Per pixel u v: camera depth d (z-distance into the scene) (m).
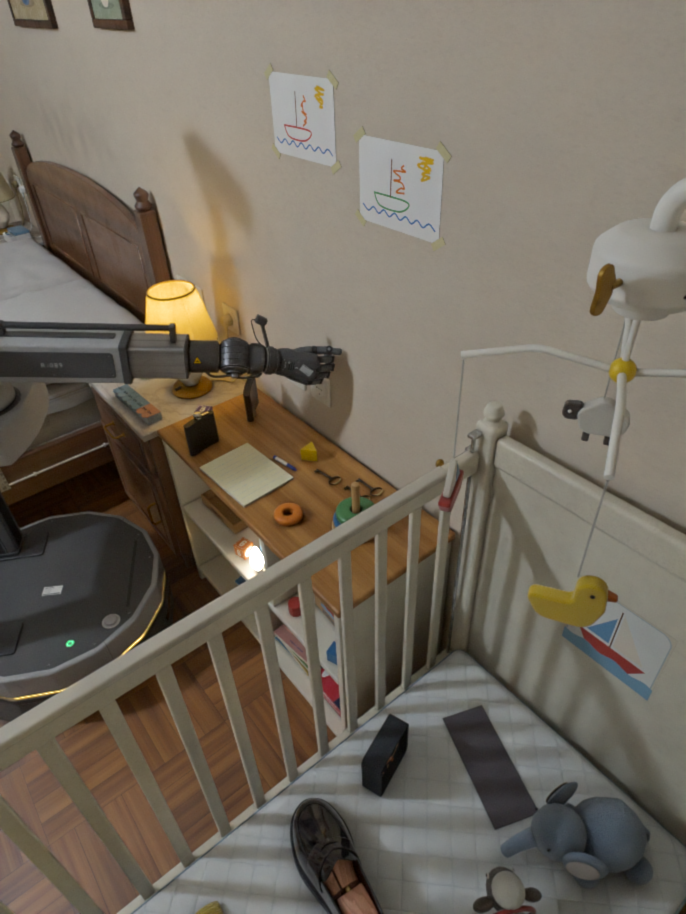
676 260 0.410
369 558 1.299
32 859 0.829
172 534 1.977
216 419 1.733
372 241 1.188
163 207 1.893
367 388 1.416
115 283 2.442
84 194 2.286
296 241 1.395
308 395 1.657
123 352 1.283
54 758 0.764
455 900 1.012
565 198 0.837
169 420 1.773
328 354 1.414
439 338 1.153
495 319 1.025
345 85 1.073
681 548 0.842
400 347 1.256
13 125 2.831
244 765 1.080
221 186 1.559
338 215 1.237
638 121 0.724
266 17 1.161
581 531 0.989
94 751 1.622
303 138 1.221
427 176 1.010
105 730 1.667
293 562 0.887
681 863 1.041
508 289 0.977
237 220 1.566
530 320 0.969
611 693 1.096
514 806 1.118
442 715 1.264
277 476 1.513
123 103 1.810
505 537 1.149
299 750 1.603
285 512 1.410
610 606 1.007
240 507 1.440
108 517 1.967
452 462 0.632
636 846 0.978
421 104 0.961
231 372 1.353
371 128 1.066
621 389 0.467
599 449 0.967
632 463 0.929
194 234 1.799
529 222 0.896
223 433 1.678
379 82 1.009
